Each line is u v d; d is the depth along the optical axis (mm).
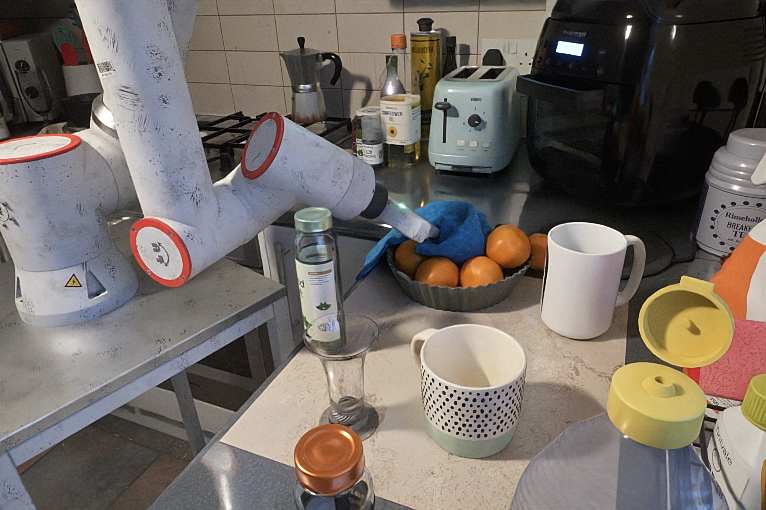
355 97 1559
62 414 554
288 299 1134
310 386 586
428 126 1401
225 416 1485
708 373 398
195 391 1484
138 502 1534
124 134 514
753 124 976
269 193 607
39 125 1758
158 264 570
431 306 709
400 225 662
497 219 957
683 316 225
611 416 218
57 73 1888
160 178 528
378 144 1185
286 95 1649
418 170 1210
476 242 711
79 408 566
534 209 989
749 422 356
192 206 551
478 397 449
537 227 921
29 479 1622
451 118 1093
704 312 219
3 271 821
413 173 1193
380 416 542
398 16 1406
